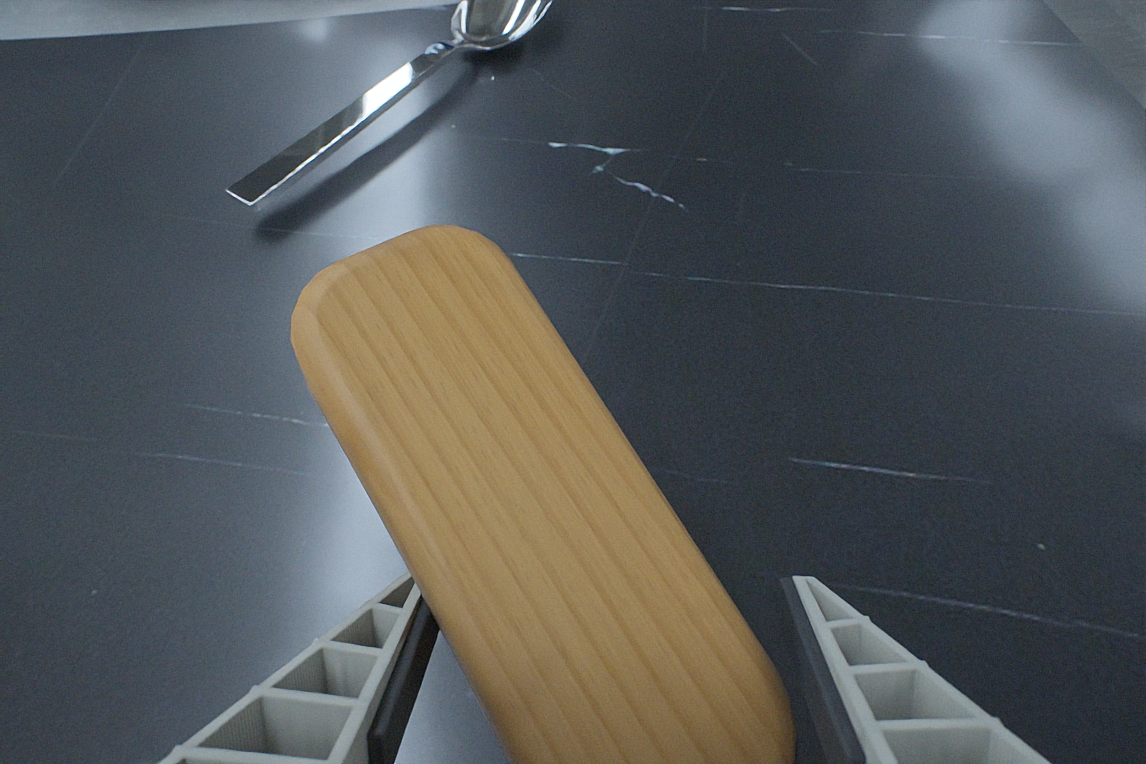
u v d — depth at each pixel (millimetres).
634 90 294
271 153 286
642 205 254
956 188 247
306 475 201
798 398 204
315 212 264
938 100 275
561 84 300
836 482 188
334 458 203
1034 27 294
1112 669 161
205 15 349
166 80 319
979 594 171
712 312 224
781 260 235
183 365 227
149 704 170
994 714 157
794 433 198
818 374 208
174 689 171
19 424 218
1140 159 248
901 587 172
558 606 97
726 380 209
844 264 232
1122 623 166
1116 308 214
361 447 100
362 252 111
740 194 254
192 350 230
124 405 219
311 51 326
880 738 81
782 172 259
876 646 99
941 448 192
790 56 298
